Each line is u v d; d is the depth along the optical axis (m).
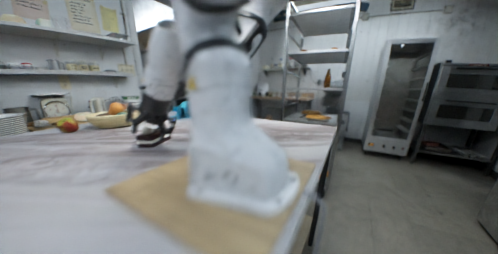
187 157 0.447
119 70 1.642
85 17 1.336
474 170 2.248
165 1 1.942
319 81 3.383
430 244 1.131
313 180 0.354
